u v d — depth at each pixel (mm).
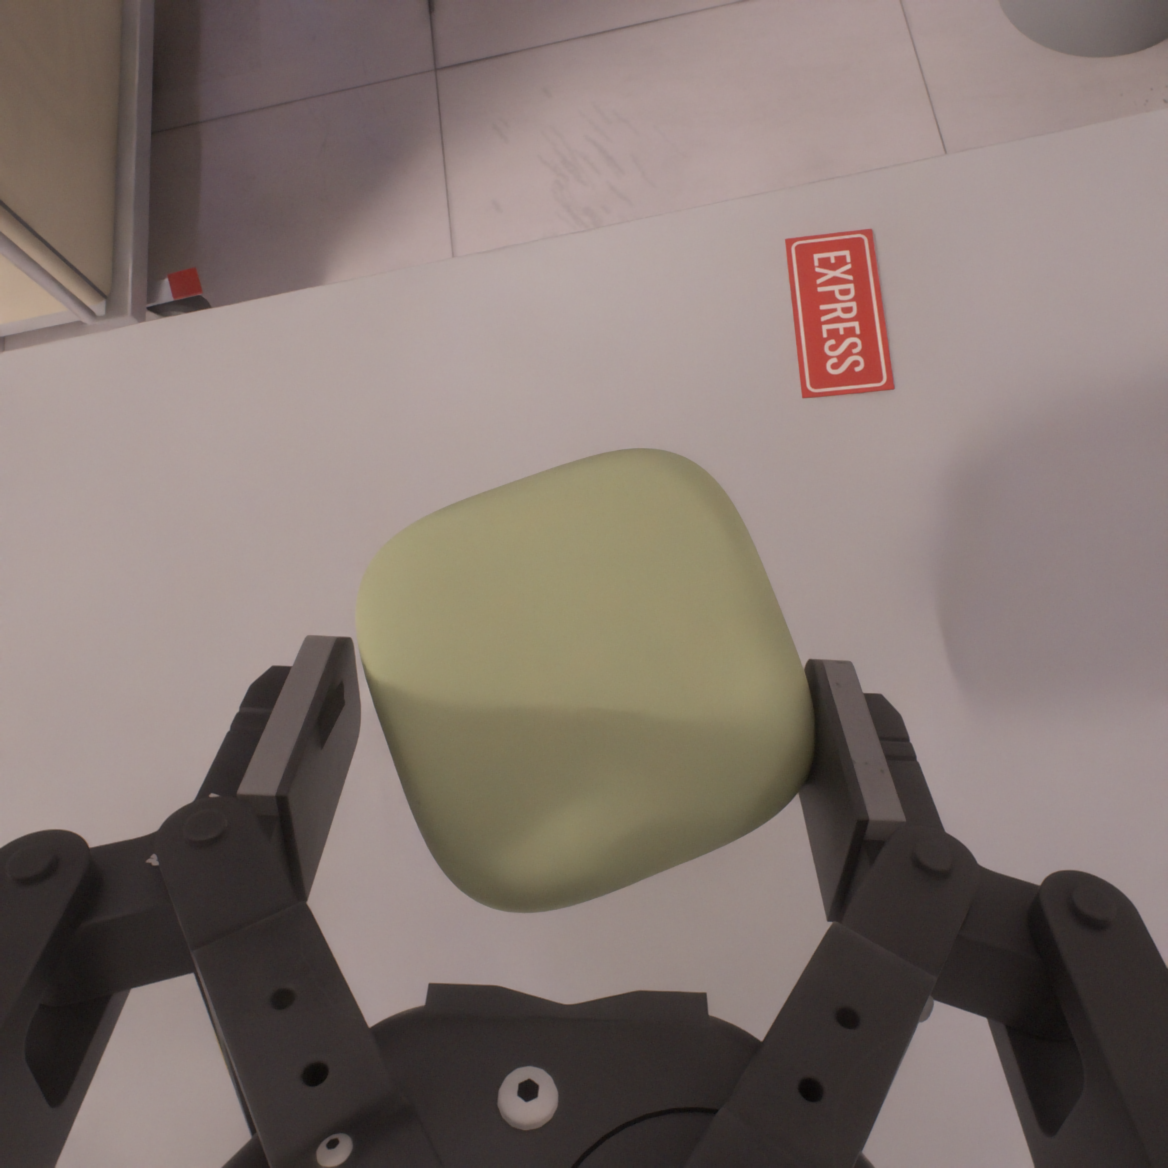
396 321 276
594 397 260
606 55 1221
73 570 266
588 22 1241
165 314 1107
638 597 148
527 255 276
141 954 117
